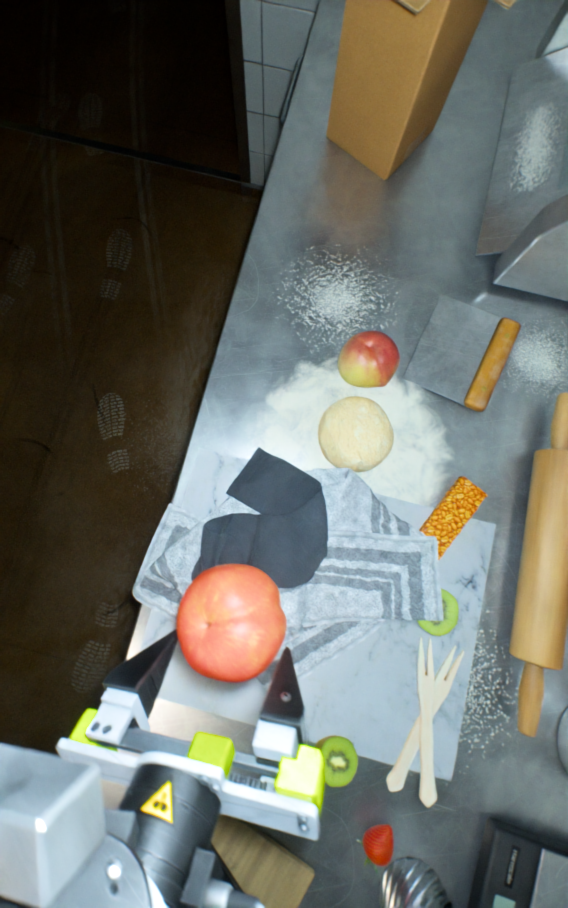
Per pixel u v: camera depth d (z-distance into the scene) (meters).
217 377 0.656
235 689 0.584
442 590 0.571
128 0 1.861
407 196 0.706
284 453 0.637
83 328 1.619
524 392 0.653
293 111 0.732
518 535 0.619
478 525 0.620
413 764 0.570
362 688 0.585
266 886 0.537
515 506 0.626
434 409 0.649
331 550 0.584
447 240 0.694
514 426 0.645
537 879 0.520
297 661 0.581
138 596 0.594
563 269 0.598
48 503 1.514
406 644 0.594
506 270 0.631
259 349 0.663
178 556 0.587
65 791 0.134
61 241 1.677
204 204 1.704
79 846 0.134
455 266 0.686
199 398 1.577
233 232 1.685
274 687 0.283
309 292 0.679
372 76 0.583
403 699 0.582
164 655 0.320
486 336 0.657
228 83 1.794
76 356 1.601
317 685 0.585
